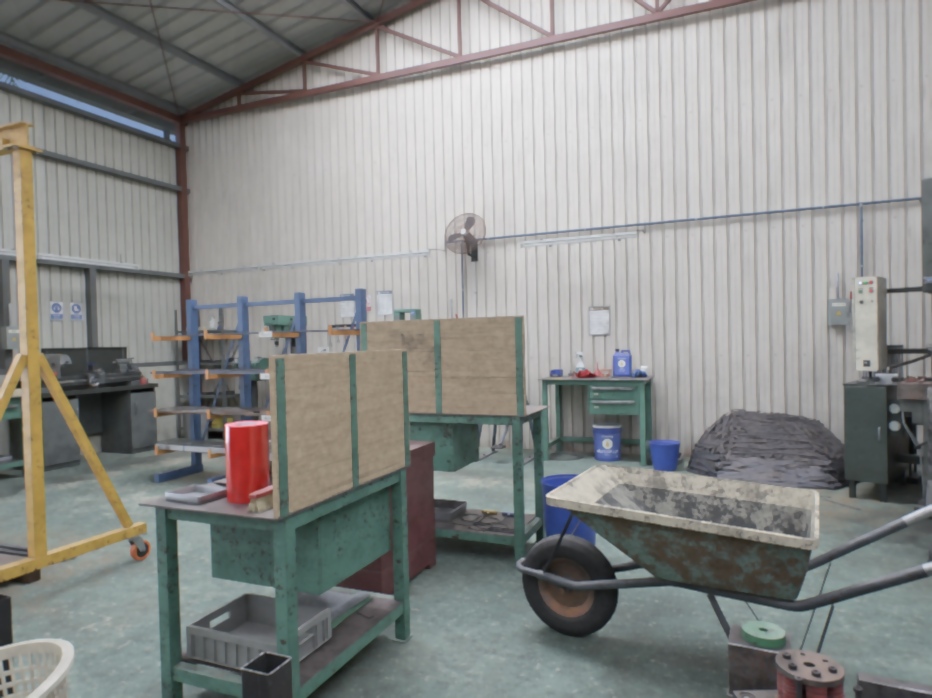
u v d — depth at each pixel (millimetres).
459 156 7319
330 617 2280
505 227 7140
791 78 5951
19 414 6177
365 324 3753
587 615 2555
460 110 7299
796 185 5974
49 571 3542
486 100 7171
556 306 6912
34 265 3131
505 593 3076
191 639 2158
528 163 6993
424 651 2521
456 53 7169
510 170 7078
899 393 4267
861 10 5715
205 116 8669
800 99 5927
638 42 6492
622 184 6594
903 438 4874
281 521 1917
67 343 7374
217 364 8323
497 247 7166
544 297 6963
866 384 4564
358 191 7876
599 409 6154
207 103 8648
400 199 7663
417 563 3288
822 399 5923
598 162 6686
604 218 6677
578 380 6230
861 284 4720
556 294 6909
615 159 6615
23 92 6856
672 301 6429
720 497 2607
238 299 5922
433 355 3582
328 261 8081
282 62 8272
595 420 6791
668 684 2239
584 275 6781
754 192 6120
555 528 3439
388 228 7719
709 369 6307
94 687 2314
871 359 4693
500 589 3127
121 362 7547
